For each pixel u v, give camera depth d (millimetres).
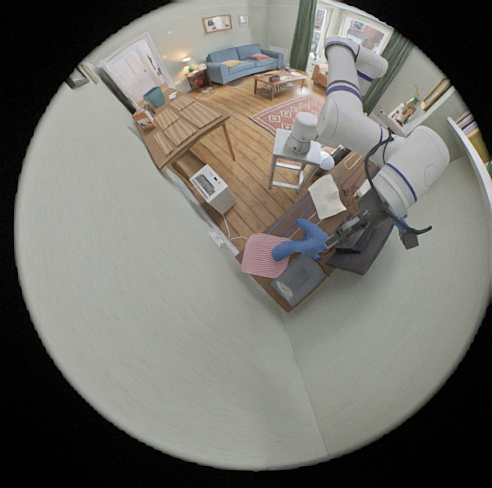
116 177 306
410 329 159
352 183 846
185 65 1172
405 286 300
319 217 819
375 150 198
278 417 98
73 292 53
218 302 423
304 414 117
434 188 344
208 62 1355
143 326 139
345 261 550
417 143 91
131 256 225
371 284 494
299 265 732
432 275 196
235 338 320
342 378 206
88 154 165
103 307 93
